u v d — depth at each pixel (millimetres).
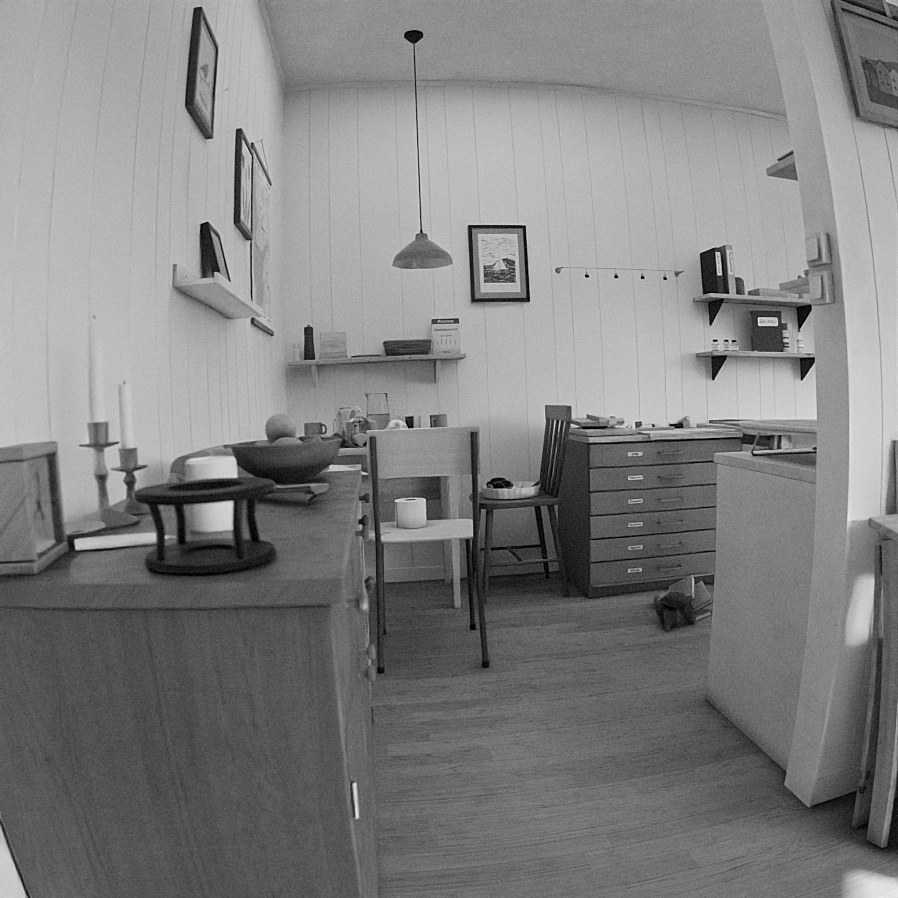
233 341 2136
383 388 3511
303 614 553
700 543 3137
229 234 2058
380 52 2993
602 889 1141
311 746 564
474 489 2350
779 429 1569
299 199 3383
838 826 1183
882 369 1210
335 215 3408
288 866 574
